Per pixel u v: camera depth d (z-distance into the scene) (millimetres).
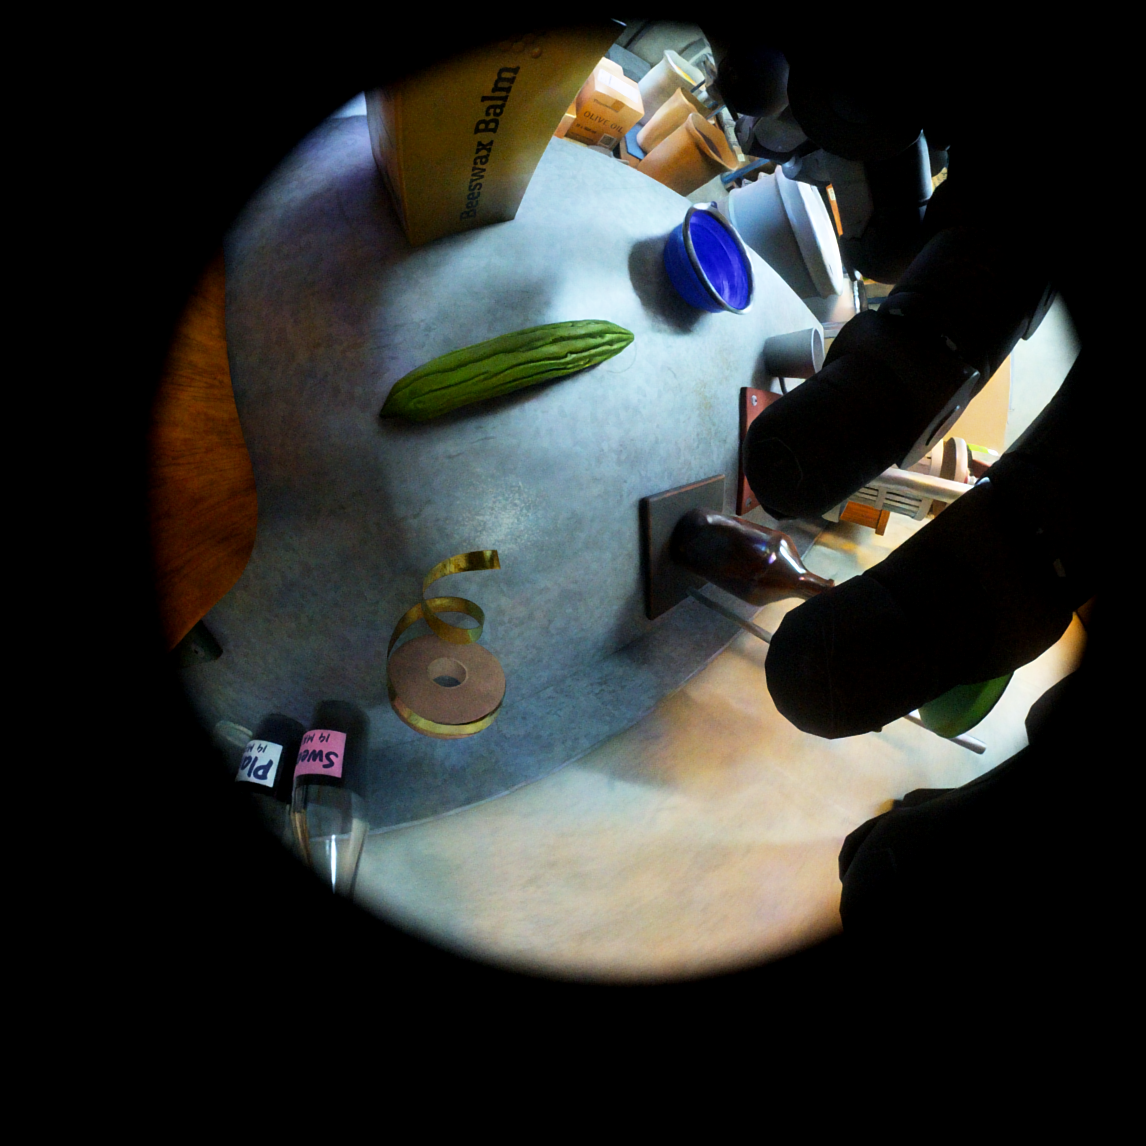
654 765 163
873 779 84
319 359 74
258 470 61
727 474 336
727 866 65
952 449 157
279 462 71
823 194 879
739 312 202
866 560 399
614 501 231
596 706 217
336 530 103
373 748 119
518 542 186
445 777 122
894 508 227
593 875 68
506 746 166
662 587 290
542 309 149
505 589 187
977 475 158
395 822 64
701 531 247
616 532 242
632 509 247
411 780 107
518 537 185
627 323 191
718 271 223
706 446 293
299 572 86
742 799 117
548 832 101
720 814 109
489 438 155
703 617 331
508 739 174
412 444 126
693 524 259
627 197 146
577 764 166
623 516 242
